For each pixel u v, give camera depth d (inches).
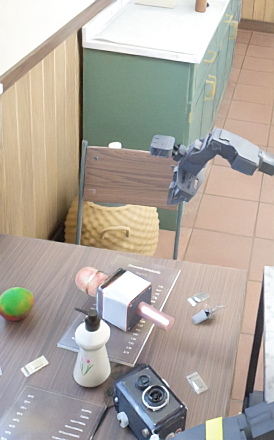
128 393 44.92
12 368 49.07
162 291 58.43
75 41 98.52
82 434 44.38
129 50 98.71
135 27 106.97
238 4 168.38
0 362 49.45
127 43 99.20
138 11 115.21
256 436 33.21
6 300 51.61
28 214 89.06
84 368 47.46
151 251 99.78
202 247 110.16
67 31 91.90
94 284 54.78
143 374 46.46
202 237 112.75
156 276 60.20
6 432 43.83
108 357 50.78
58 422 45.00
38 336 52.25
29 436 43.76
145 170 78.15
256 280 103.98
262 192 128.73
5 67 74.62
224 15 133.58
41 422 44.84
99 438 44.58
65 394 47.17
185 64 99.51
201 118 121.42
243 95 172.39
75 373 48.17
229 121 156.76
